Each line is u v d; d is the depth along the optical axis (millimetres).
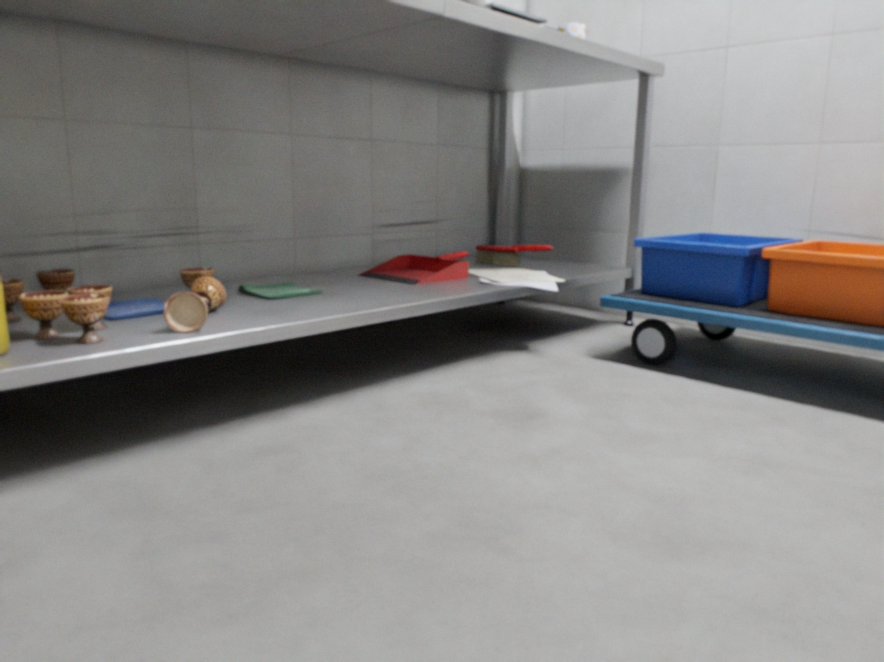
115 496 976
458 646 670
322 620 707
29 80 1405
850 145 1833
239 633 684
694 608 734
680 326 2234
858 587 773
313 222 1990
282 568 802
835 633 692
